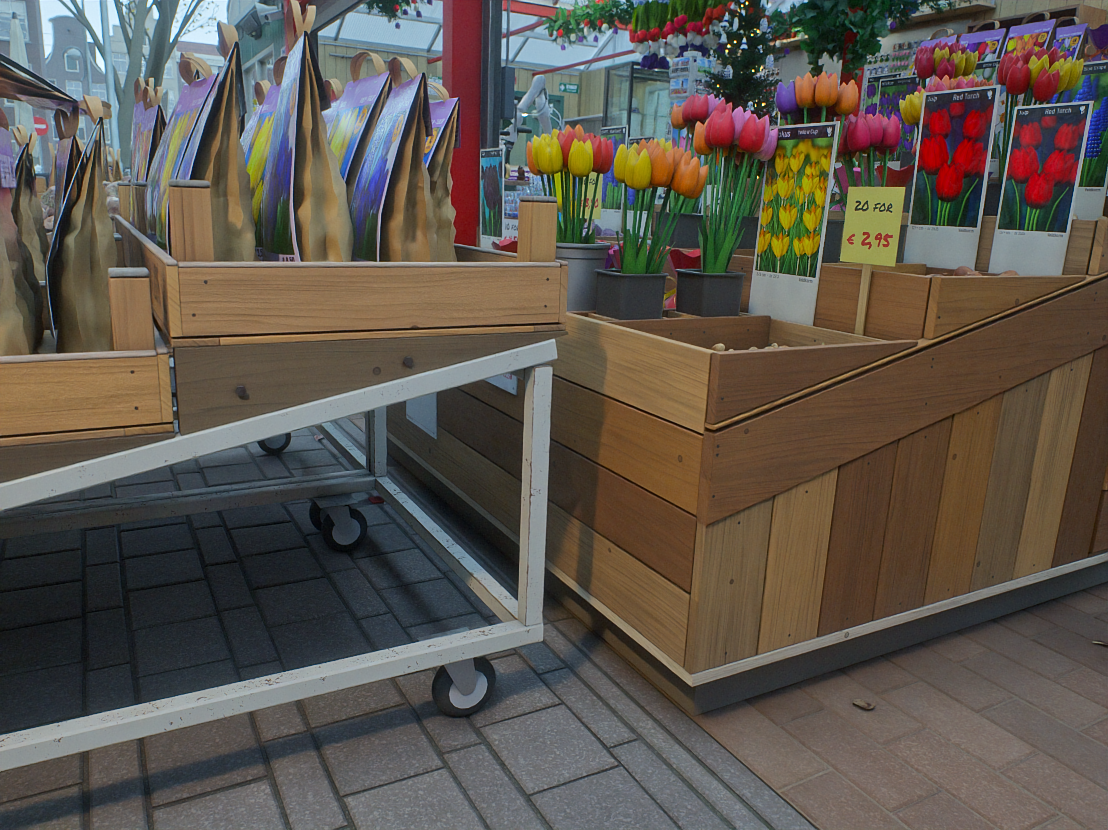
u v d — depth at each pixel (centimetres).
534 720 126.2
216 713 103.0
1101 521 163.4
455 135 132.1
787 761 119.0
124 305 90.0
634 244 139.4
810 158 144.6
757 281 157.8
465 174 381.6
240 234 99.6
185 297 91.3
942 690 138.6
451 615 157.3
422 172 108.2
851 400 120.4
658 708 130.4
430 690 132.9
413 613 157.1
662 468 120.0
